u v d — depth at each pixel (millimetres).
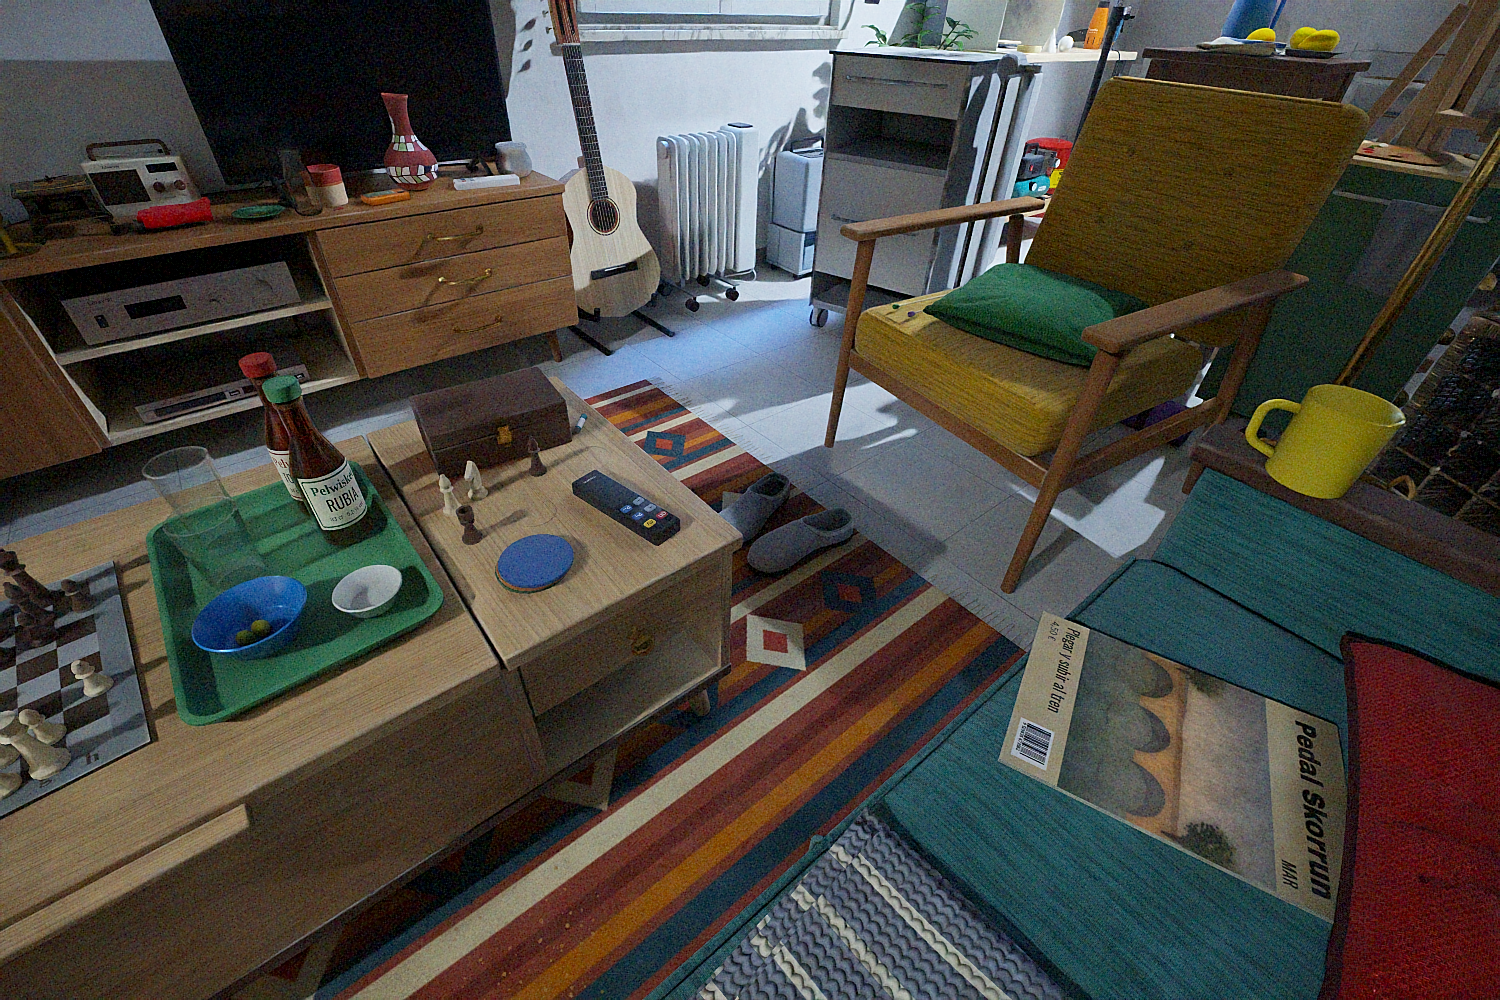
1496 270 3102
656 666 1004
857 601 1312
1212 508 770
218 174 1624
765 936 462
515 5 1848
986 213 1546
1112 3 3645
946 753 597
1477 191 723
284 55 1457
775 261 2845
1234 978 451
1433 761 482
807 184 2545
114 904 531
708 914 856
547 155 2118
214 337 1791
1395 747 504
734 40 2326
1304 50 1594
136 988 589
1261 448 686
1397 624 666
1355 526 653
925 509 1562
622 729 916
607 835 934
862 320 1471
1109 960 460
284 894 650
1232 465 723
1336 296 1591
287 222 1438
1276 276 1214
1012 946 458
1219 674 665
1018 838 529
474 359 2132
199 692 617
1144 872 508
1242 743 591
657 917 851
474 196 1656
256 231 1406
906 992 436
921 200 1927
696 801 977
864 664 1188
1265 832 526
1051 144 3545
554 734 907
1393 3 3041
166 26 1321
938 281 2138
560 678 757
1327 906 482
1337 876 499
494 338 1885
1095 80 2065
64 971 531
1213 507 769
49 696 611
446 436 875
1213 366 1864
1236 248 1292
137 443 1700
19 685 619
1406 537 623
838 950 454
